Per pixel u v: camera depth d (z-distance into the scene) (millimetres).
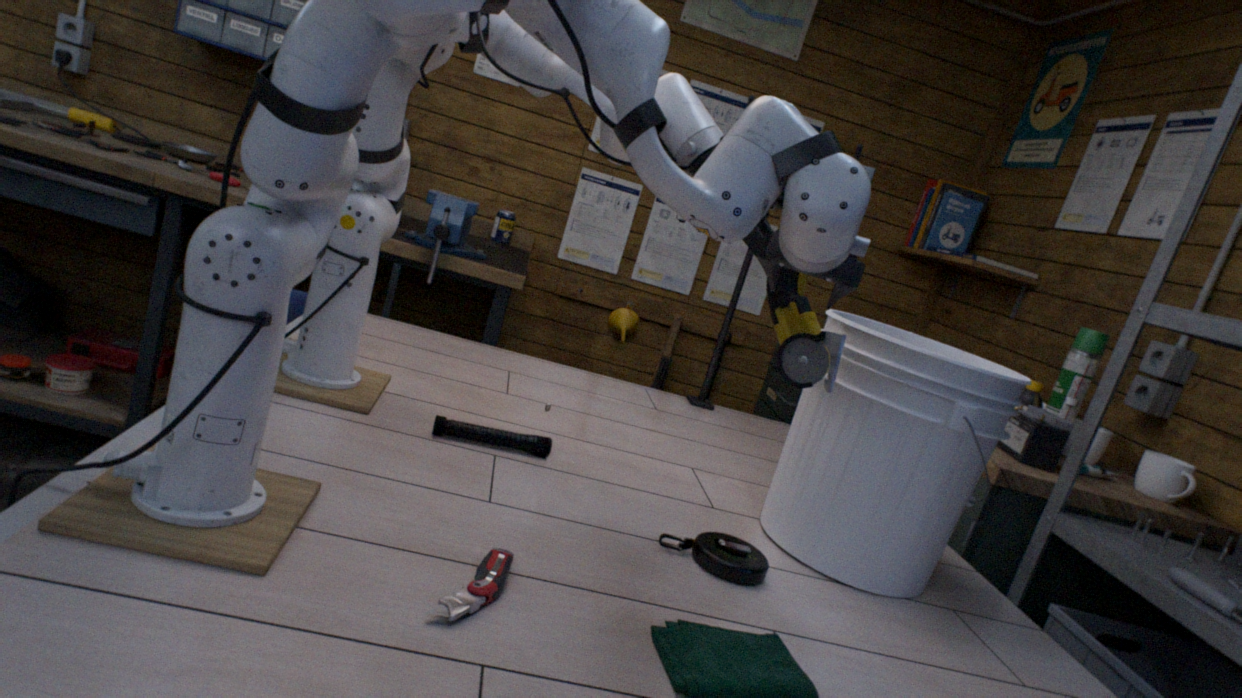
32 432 2309
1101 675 1280
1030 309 2331
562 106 2606
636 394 1858
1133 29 2227
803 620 979
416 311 2725
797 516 1159
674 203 724
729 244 2742
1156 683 1464
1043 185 2429
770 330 2832
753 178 701
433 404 1360
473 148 2616
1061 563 1506
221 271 717
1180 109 1978
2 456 2140
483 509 1017
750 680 777
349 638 690
